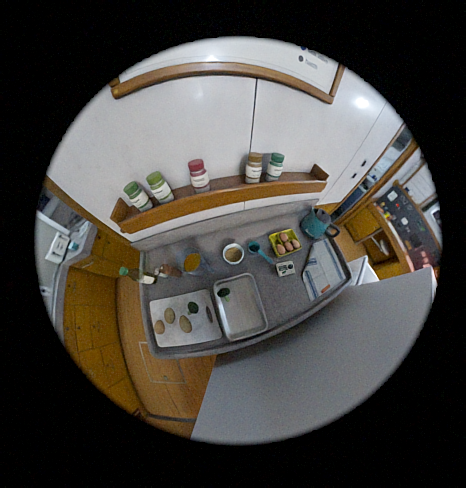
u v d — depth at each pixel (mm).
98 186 160
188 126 166
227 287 460
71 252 442
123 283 1181
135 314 1009
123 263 978
